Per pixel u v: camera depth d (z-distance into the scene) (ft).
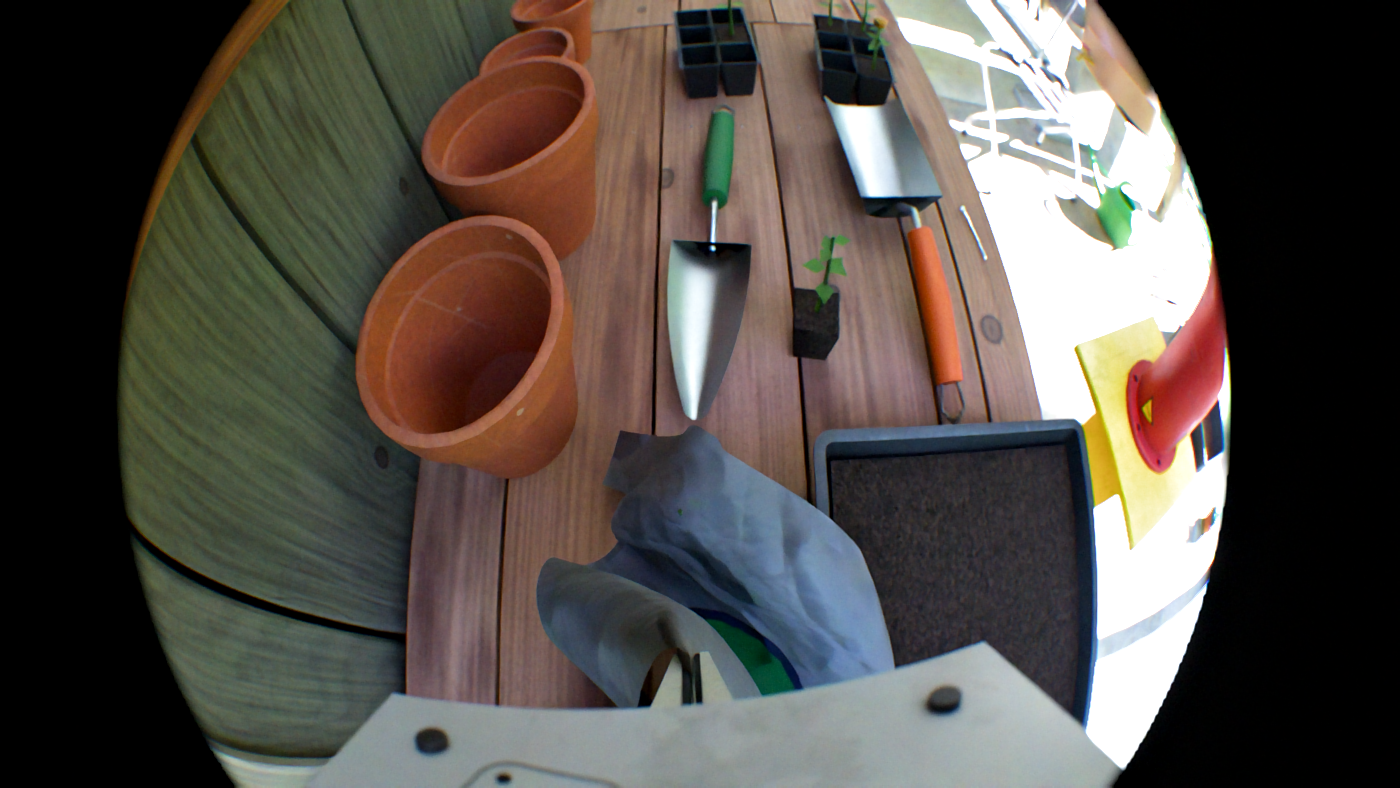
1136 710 2.840
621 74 2.047
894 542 1.175
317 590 1.044
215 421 0.729
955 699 0.218
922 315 1.446
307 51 0.846
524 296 1.372
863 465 1.250
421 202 1.616
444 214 1.795
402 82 1.373
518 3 1.878
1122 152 4.678
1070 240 4.965
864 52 1.876
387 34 1.211
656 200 1.762
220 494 0.730
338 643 1.091
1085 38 4.178
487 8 1.918
